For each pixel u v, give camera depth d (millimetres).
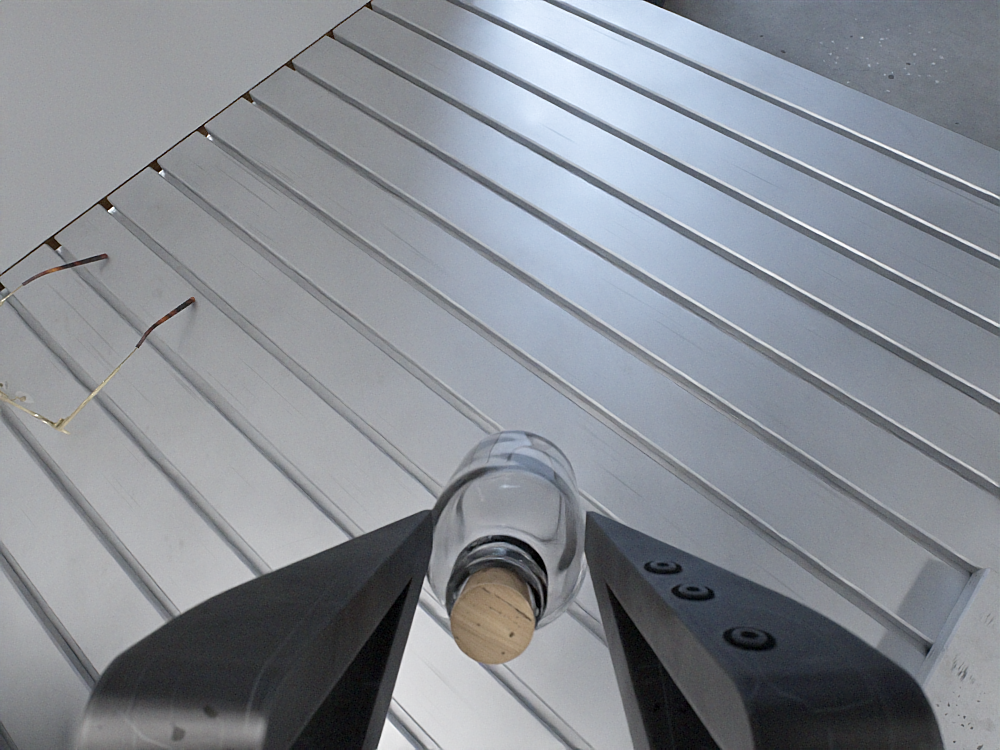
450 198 579
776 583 409
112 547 465
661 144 587
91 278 587
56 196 581
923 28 1729
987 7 1746
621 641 113
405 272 554
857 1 1801
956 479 429
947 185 540
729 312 502
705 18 1821
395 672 116
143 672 68
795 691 66
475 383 492
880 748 64
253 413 496
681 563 105
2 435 506
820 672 69
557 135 603
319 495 474
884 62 1683
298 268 557
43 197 573
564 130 605
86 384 535
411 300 532
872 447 444
